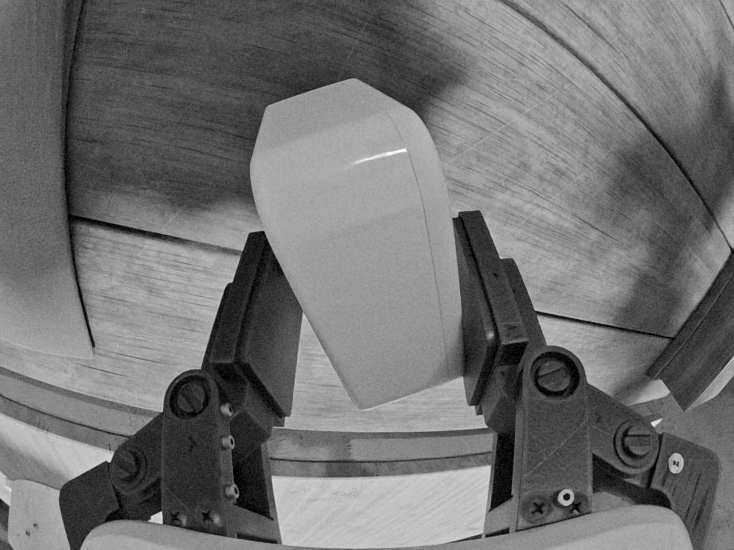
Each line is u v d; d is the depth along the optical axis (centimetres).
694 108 12.6
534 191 14.1
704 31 9.6
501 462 6.3
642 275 19.9
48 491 20.8
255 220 12.5
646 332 25.7
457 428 25.6
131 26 7.5
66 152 9.1
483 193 13.7
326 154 5.1
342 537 38.2
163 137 9.9
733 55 10.4
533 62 10.7
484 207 14.1
